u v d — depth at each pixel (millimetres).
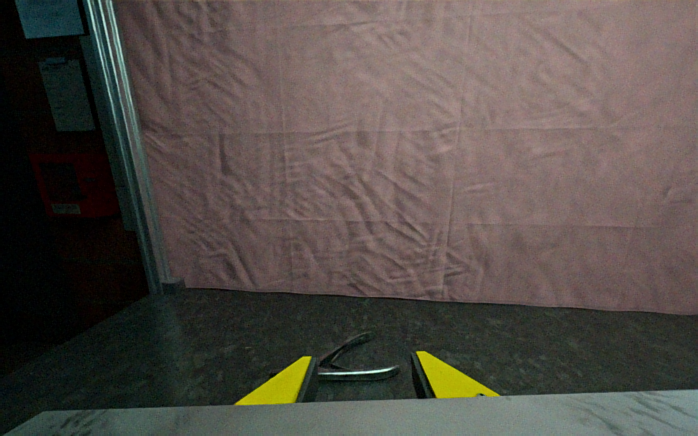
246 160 597
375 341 493
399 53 513
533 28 476
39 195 1454
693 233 535
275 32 525
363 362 441
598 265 576
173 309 605
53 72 1079
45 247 1548
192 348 476
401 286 646
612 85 486
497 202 564
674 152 501
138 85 581
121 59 552
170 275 698
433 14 488
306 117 560
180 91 578
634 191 527
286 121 568
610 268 572
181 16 537
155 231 654
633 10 454
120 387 392
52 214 1138
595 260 574
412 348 474
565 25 471
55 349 474
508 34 482
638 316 572
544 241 575
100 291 1383
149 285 670
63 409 357
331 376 396
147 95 585
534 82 499
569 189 540
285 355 457
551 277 592
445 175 560
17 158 1410
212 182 626
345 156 576
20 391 386
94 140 1154
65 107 1113
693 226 532
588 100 495
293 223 629
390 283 649
